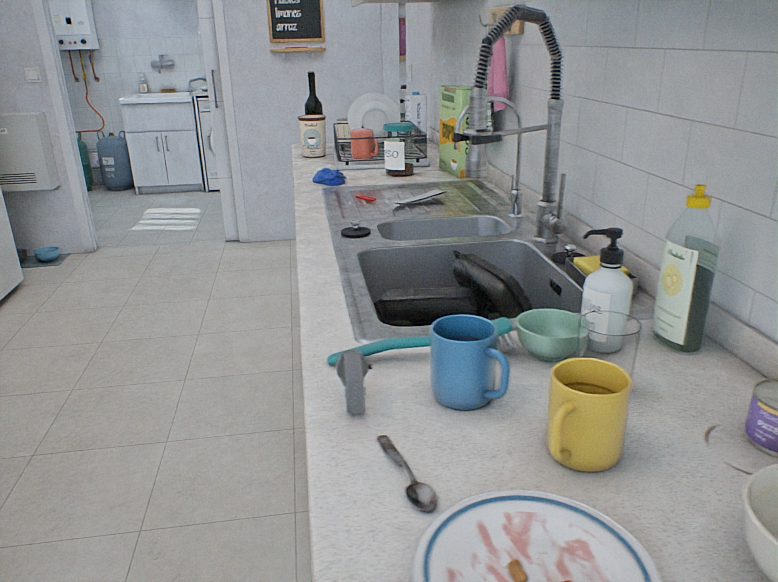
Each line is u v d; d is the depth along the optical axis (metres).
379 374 0.873
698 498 0.630
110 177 6.044
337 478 0.670
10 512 1.956
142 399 2.555
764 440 0.691
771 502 0.569
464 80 2.218
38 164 3.960
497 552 0.560
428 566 0.533
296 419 2.398
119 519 1.917
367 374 0.874
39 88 3.951
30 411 2.490
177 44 6.038
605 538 0.559
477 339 0.822
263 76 4.119
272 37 4.027
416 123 2.686
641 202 1.132
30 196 4.176
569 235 1.427
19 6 3.775
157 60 6.063
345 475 0.674
